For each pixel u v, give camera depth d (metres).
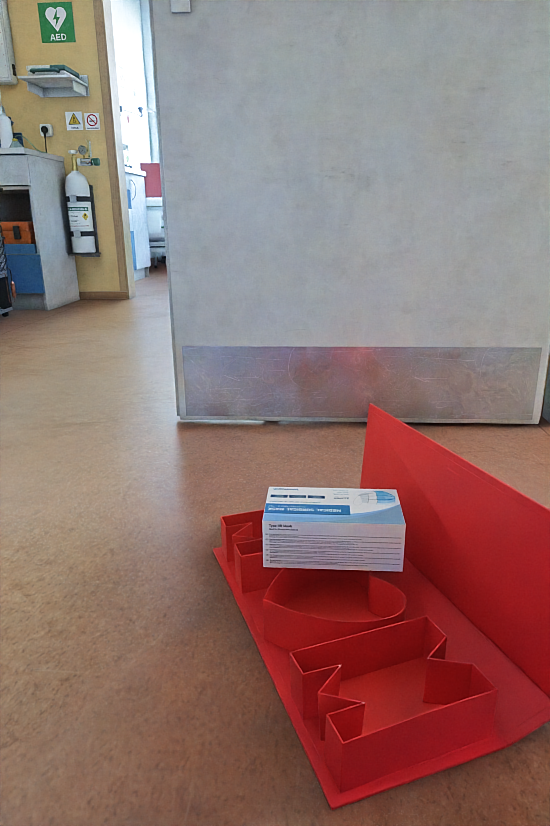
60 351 2.318
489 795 0.525
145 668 0.678
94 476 1.186
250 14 1.197
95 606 0.787
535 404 1.419
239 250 1.348
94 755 0.568
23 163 3.096
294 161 1.280
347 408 1.451
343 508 0.768
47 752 0.572
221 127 1.268
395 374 1.416
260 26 1.203
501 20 1.173
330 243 1.330
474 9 1.170
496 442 1.343
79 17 3.327
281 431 1.426
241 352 1.423
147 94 6.779
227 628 0.742
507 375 1.400
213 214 1.326
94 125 3.500
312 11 1.189
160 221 5.240
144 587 0.827
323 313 1.381
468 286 1.341
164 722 0.605
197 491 1.116
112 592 0.816
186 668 0.677
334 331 1.393
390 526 0.731
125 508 1.053
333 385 1.435
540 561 0.601
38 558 0.900
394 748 0.533
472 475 0.698
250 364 1.431
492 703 0.564
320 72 1.222
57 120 3.507
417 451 0.807
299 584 0.798
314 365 1.422
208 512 1.036
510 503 0.639
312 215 1.313
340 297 1.367
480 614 0.695
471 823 0.501
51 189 3.386
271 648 0.701
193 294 1.387
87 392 1.764
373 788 0.528
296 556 0.754
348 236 1.323
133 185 4.698
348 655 0.641
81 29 3.346
